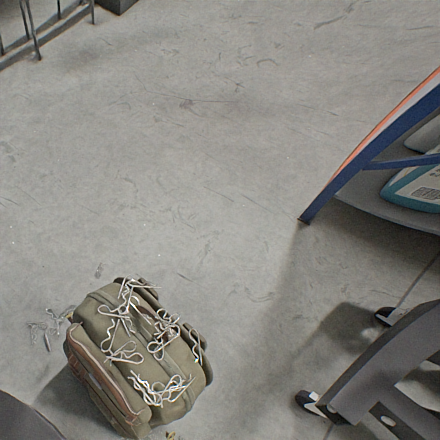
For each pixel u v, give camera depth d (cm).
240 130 142.0
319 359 98.1
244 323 103.1
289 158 134.6
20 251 114.8
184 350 58.7
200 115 146.3
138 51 168.1
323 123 143.4
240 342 100.4
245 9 180.5
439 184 100.6
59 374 96.1
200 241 116.6
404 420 77.9
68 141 138.9
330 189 106.0
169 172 131.1
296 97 151.2
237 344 100.1
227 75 159.1
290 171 131.5
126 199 125.1
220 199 125.0
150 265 112.3
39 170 131.7
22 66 162.6
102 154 135.6
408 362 83.4
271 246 115.7
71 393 93.8
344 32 166.5
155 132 141.4
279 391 94.1
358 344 100.2
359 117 143.7
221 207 123.3
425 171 100.1
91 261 113.0
